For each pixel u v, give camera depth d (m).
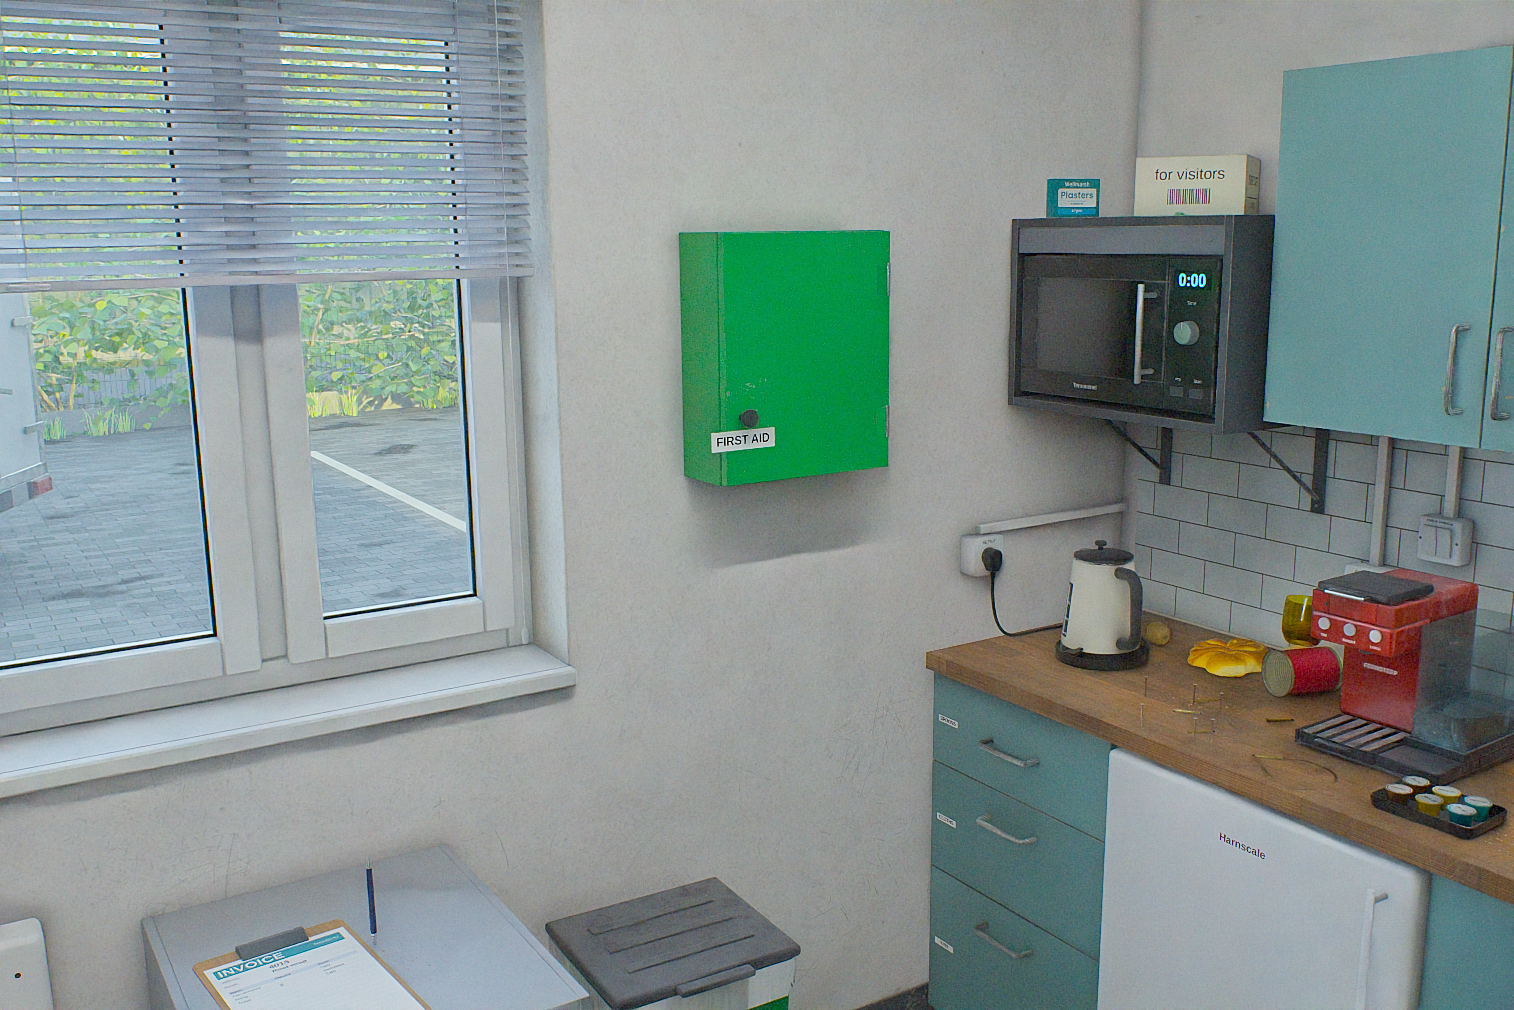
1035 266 2.737
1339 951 2.047
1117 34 2.910
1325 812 2.047
